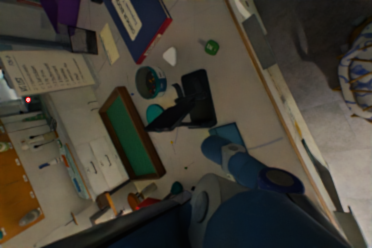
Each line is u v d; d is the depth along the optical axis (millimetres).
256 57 335
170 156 417
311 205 53
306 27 816
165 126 198
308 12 798
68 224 1686
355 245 332
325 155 918
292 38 860
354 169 861
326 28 776
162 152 435
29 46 2451
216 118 290
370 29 543
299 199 54
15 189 1496
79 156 1485
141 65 386
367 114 593
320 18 779
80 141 1531
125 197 2164
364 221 902
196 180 378
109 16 413
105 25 434
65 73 514
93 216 1531
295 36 851
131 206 1864
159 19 291
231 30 231
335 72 797
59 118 1459
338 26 752
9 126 1622
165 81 340
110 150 1706
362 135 805
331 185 752
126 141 546
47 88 477
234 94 256
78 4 486
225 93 266
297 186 61
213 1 236
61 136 1535
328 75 815
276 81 872
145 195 475
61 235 1627
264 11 904
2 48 2287
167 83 347
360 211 900
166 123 206
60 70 508
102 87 562
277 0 858
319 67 827
